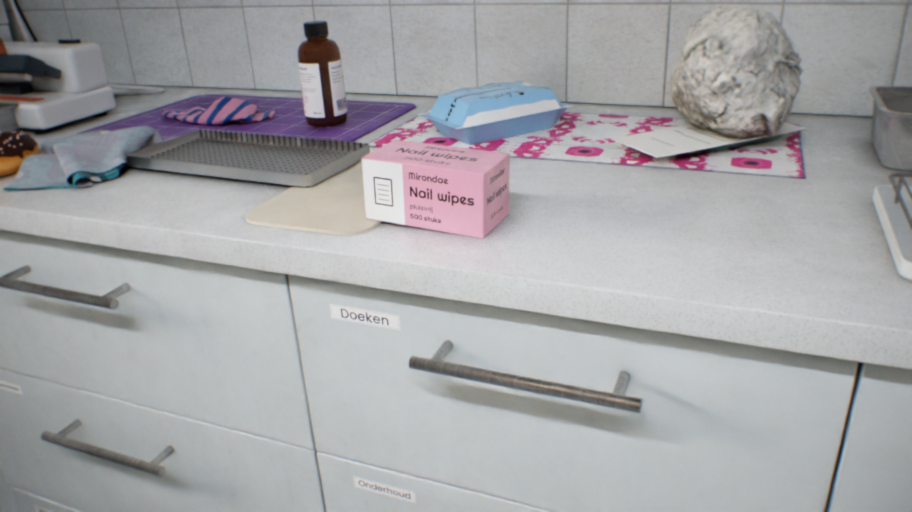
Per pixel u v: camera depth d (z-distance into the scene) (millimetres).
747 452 578
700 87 819
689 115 872
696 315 525
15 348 929
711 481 603
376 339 681
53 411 956
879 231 622
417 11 1156
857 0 922
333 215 705
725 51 785
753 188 734
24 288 792
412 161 652
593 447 635
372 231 672
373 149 929
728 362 553
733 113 816
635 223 662
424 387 683
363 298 666
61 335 876
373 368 698
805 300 516
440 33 1156
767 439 567
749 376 551
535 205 716
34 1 1459
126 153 890
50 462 1015
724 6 817
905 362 481
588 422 626
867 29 930
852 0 924
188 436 860
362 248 637
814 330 496
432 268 598
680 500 623
